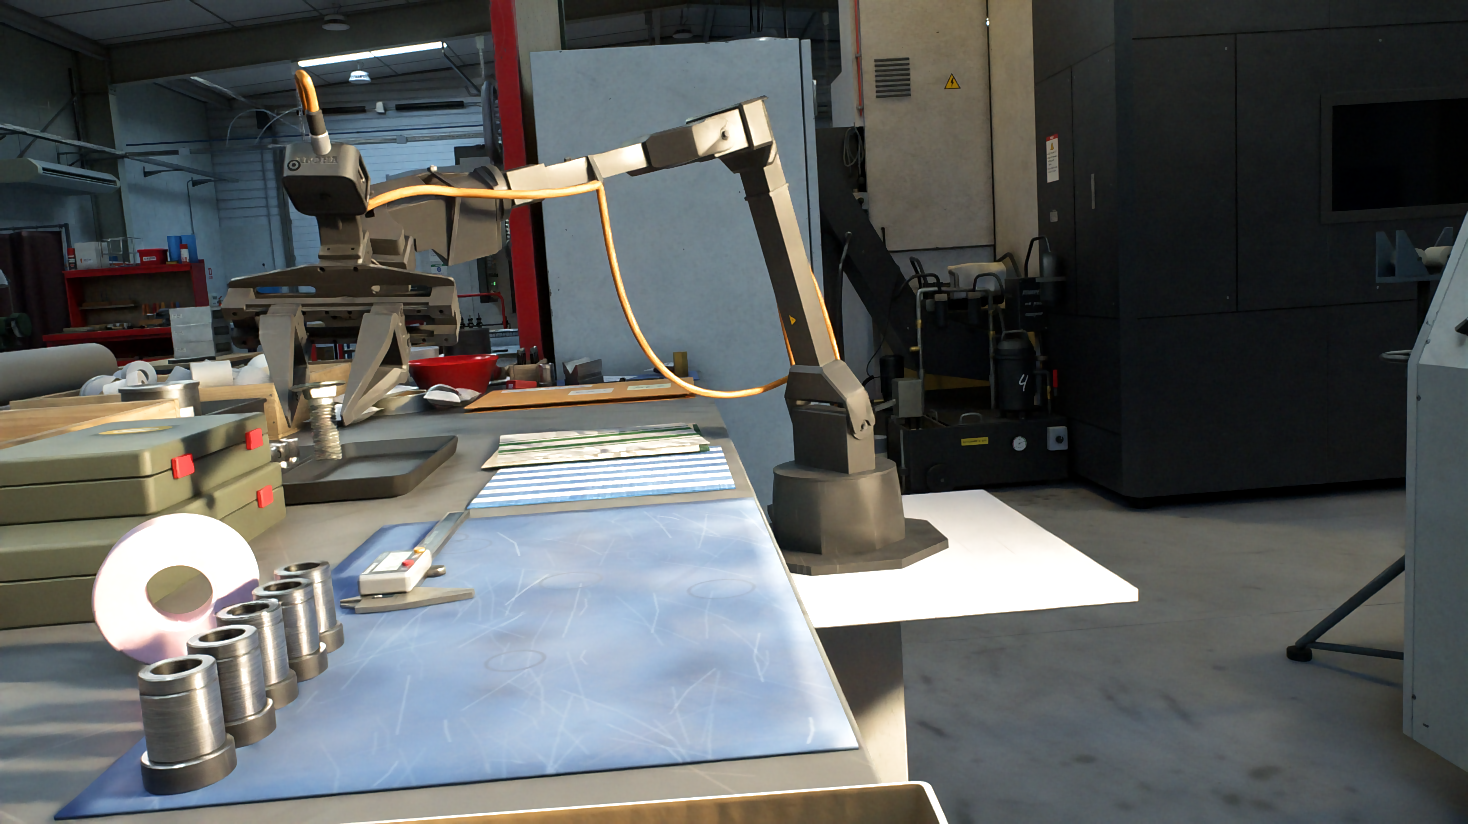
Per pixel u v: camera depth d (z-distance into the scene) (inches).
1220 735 89.30
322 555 27.90
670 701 16.57
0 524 25.24
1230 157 160.81
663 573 23.83
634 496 32.95
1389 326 165.48
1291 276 163.57
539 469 38.57
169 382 47.06
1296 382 165.62
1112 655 108.51
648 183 74.57
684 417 50.97
